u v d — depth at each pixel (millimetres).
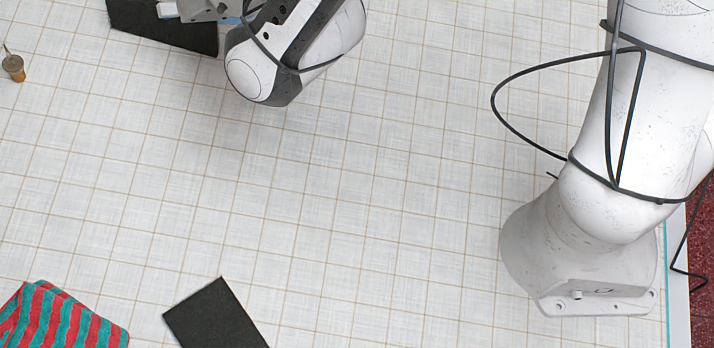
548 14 1287
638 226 745
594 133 754
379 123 1167
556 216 953
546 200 983
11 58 1081
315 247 1076
